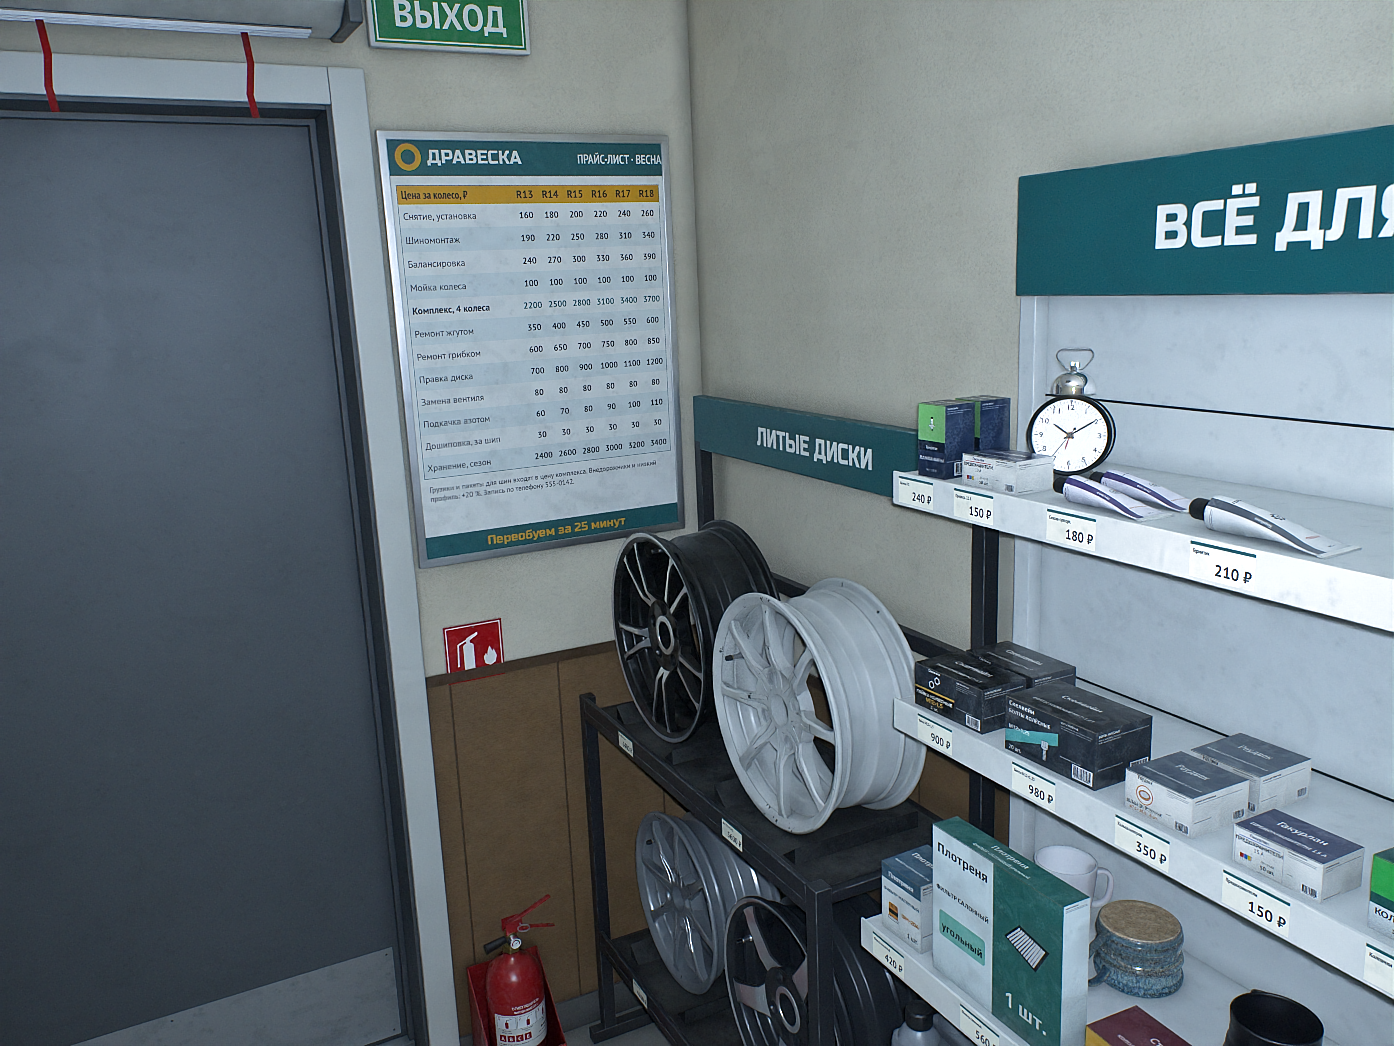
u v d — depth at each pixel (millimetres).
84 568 2240
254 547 2377
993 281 1715
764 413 2271
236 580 2373
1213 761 1245
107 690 2298
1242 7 1301
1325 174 1165
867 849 1872
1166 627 1464
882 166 1915
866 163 1953
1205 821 1171
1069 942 1272
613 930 2768
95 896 2358
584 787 2661
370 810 2596
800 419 2153
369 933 2648
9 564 2180
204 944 2478
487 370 2364
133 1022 2439
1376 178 1120
